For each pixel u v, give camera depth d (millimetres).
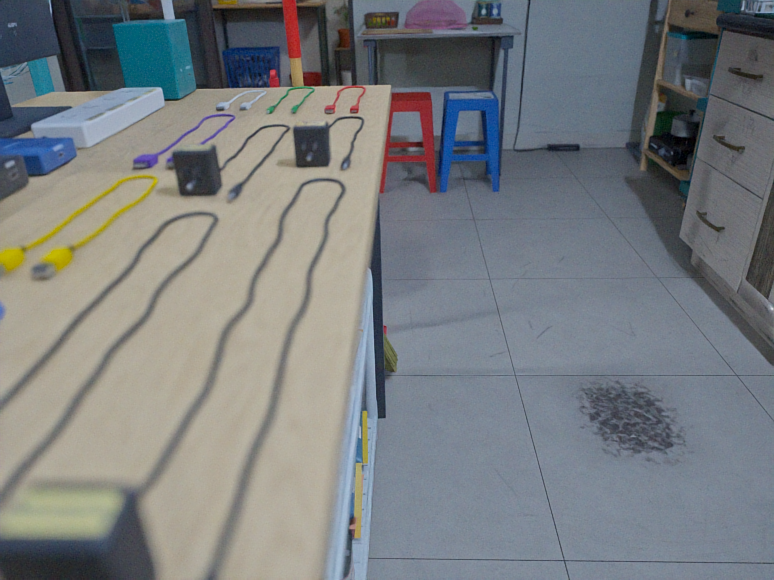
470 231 2627
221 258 489
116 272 471
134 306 421
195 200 618
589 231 2592
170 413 317
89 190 657
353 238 519
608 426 1492
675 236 2521
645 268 2263
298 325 393
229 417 312
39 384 342
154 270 472
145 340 381
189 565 234
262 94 1143
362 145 798
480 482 1340
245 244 513
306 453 287
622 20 3458
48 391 336
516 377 1681
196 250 495
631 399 1582
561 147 3712
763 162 1708
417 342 1853
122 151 802
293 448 291
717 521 1230
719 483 1319
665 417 1516
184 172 607
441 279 2226
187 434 302
